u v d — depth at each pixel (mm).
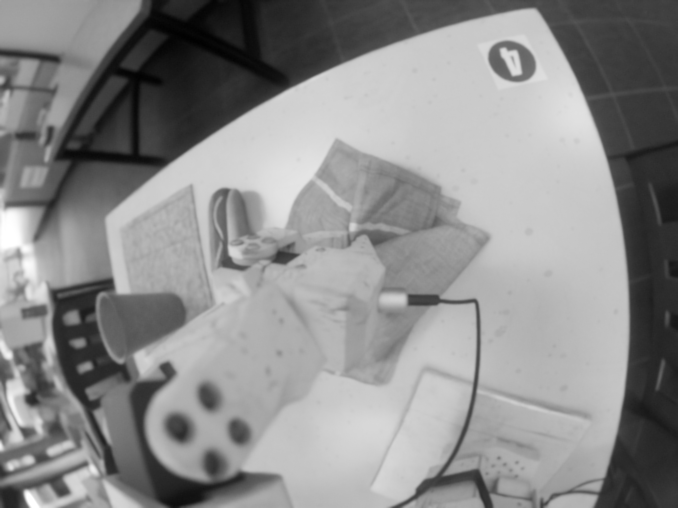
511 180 205
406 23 906
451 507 142
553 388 198
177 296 368
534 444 196
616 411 168
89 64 621
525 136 196
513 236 208
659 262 260
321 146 268
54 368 971
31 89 729
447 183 226
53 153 856
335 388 286
